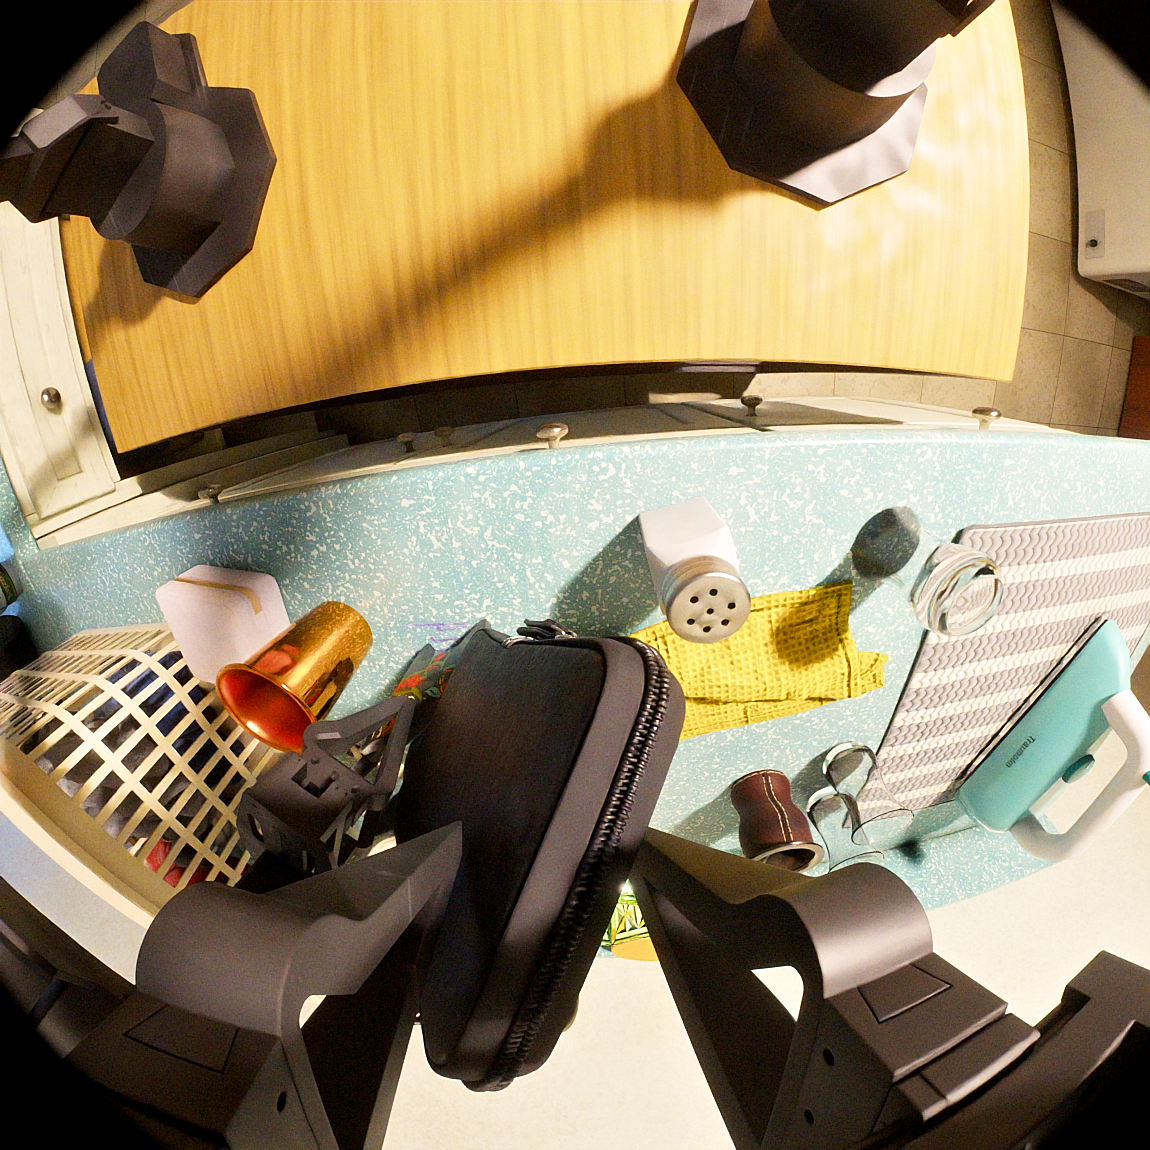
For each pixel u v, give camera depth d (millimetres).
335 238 261
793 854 328
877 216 242
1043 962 277
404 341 303
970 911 377
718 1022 51
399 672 323
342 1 157
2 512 269
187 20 130
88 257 234
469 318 295
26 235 220
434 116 219
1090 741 257
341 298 285
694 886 62
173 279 255
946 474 230
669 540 199
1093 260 643
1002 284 250
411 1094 274
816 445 228
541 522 257
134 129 128
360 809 154
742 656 284
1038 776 293
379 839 418
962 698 322
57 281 293
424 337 302
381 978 53
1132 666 314
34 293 263
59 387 336
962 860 422
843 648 283
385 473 264
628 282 281
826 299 277
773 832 309
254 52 168
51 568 294
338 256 268
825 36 134
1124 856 332
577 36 190
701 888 60
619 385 1025
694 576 166
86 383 388
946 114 189
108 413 319
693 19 174
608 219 259
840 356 297
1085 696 267
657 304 288
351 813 148
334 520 260
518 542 264
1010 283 248
